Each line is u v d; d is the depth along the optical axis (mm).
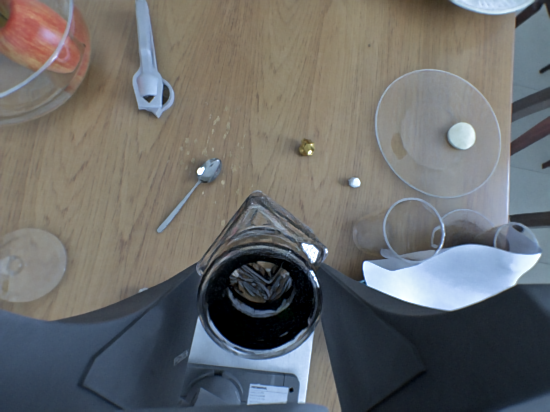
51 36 304
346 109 420
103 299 339
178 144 379
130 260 349
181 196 369
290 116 406
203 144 383
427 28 461
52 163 354
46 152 355
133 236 354
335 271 118
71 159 358
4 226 337
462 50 464
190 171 376
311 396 353
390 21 454
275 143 397
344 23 442
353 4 449
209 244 365
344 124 415
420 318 55
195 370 316
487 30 476
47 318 328
